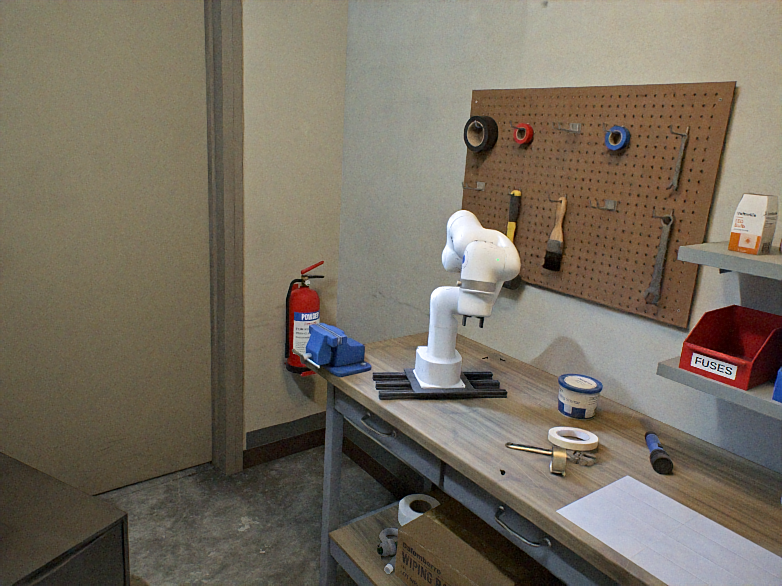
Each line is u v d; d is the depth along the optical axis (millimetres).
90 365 2467
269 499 2658
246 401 2800
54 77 2164
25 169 2176
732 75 1428
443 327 1685
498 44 1981
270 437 2928
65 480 2519
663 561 1098
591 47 1711
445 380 1703
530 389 1806
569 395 1618
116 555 1807
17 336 2287
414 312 2483
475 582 1663
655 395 1663
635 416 1672
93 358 2468
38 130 2172
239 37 2377
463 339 2211
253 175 2558
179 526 2453
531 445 1476
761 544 1168
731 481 1379
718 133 1441
